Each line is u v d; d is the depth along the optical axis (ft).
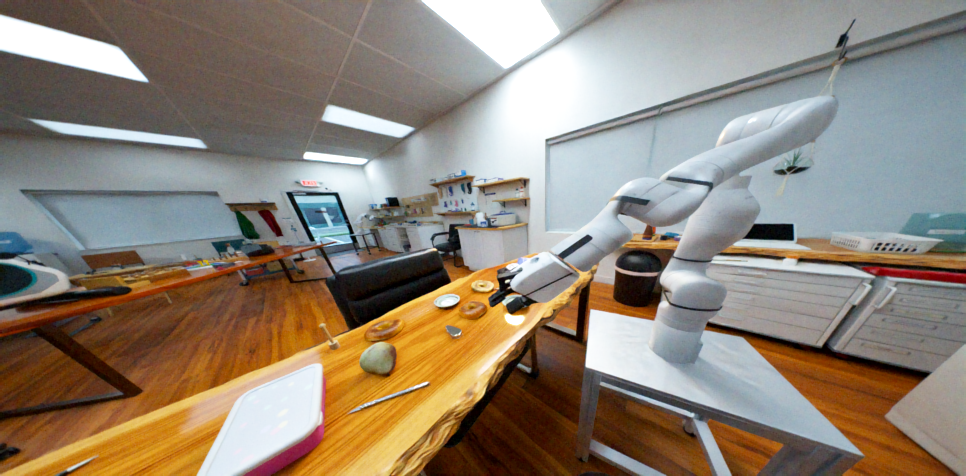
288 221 13.418
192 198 11.585
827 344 3.397
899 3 2.794
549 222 8.017
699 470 2.120
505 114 7.152
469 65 6.091
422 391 1.228
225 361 4.342
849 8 3.006
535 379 3.348
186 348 4.911
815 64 3.375
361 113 8.458
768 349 3.643
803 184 3.937
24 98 6.172
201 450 0.988
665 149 5.015
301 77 6.104
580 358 3.740
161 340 5.346
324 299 7.308
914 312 2.720
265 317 6.235
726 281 3.841
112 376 3.409
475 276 3.232
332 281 2.421
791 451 1.232
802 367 3.236
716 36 3.823
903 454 2.133
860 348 3.111
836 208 3.802
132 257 10.125
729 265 3.703
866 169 3.486
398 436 0.989
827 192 3.802
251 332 5.430
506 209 8.705
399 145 12.373
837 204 3.781
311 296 7.681
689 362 1.637
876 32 2.948
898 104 3.141
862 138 3.413
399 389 1.253
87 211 9.514
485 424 2.716
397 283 2.793
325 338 4.922
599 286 6.782
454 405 1.129
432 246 12.014
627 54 4.668
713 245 1.320
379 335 1.731
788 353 3.526
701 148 4.624
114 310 7.660
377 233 17.842
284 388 1.154
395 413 1.104
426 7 4.250
